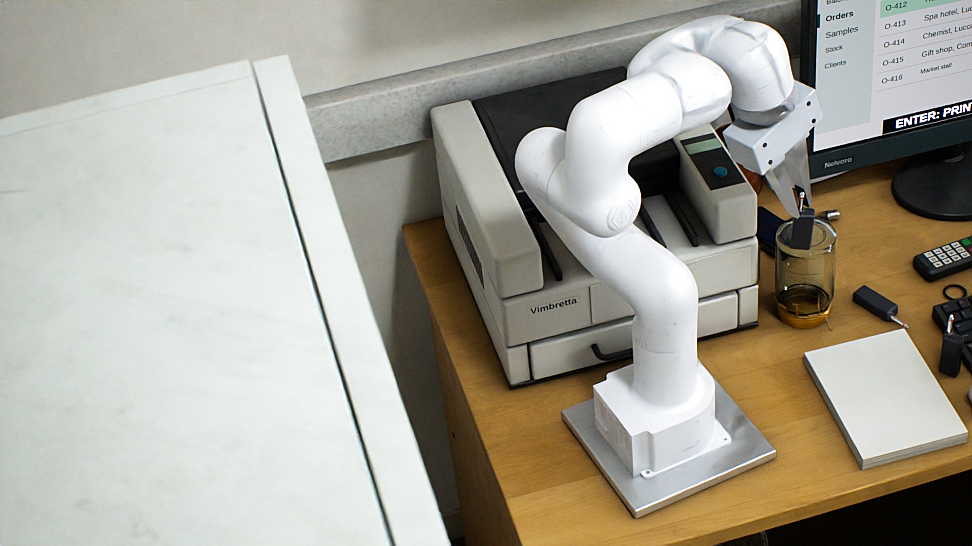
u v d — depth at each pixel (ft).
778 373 7.385
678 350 6.656
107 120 2.766
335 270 2.416
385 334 8.946
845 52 7.547
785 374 7.375
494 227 7.142
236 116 2.734
